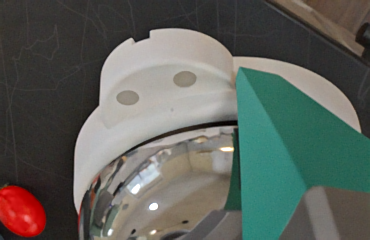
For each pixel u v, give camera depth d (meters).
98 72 0.400
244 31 0.370
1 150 0.432
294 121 0.102
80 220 0.159
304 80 0.147
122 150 0.153
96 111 0.166
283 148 0.088
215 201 0.129
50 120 0.417
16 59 0.413
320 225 0.058
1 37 0.412
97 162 0.158
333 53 0.359
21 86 0.417
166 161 0.137
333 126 0.103
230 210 0.128
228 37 0.374
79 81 0.405
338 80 0.361
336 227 0.057
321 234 0.058
